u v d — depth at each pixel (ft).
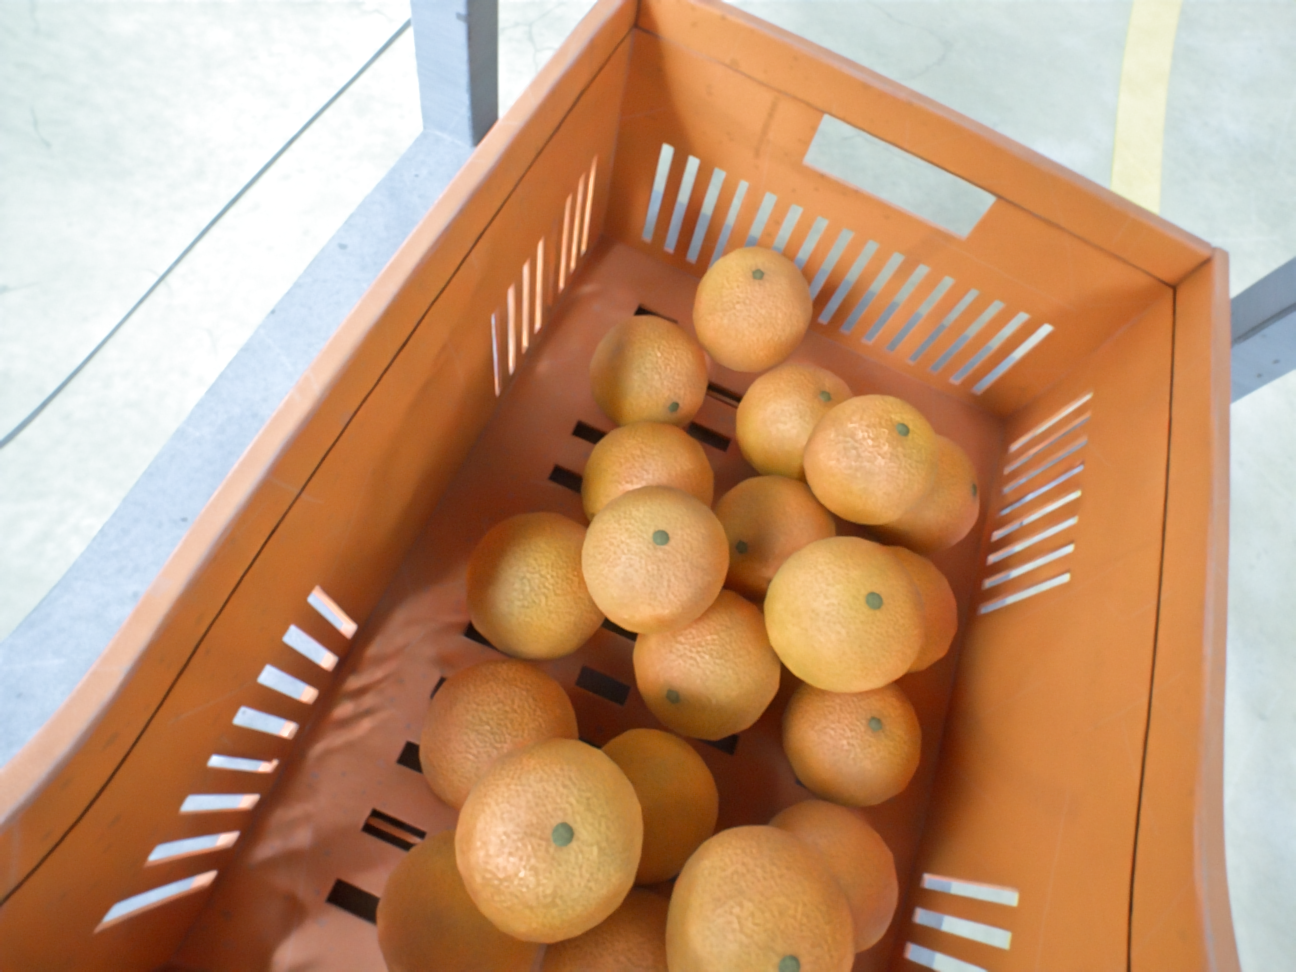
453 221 0.880
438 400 1.103
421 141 1.747
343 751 1.163
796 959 0.827
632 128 1.405
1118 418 1.263
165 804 0.783
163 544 1.271
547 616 1.091
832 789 1.142
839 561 1.051
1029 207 1.233
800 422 1.314
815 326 1.683
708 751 1.280
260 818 1.100
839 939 0.856
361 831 1.126
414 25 1.513
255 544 0.748
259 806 1.097
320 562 0.938
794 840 0.945
